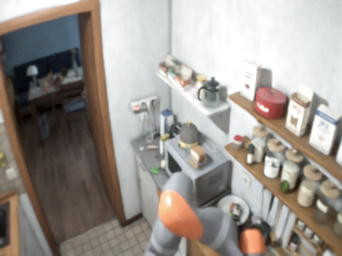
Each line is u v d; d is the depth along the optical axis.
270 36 1.316
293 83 1.260
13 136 1.537
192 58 2.018
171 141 1.931
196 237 0.876
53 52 4.489
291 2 1.148
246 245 0.963
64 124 4.175
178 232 0.842
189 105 2.224
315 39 1.089
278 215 1.466
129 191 2.564
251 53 1.466
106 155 2.314
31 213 1.839
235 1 1.471
